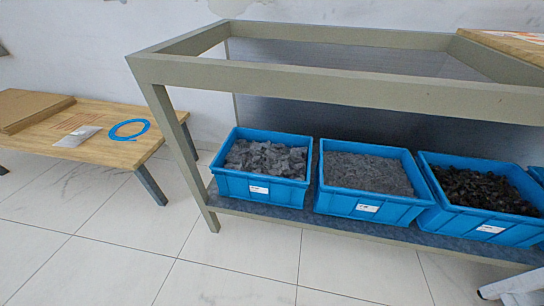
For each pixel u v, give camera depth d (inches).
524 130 34.66
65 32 41.17
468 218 26.22
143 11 35.53
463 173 32.21
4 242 37.53
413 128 38.34
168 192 47.21
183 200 45.64
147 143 37.28
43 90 54.21
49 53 45.50
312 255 37.28
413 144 40.81
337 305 31.63
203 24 35.16
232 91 16.77
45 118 42.43
